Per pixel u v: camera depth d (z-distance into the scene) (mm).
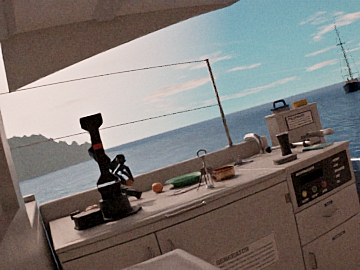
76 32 2075
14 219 576
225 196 1451
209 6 2451
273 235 1522
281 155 1969
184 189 1741
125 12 2170
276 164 1699
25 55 1946
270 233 1517
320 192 1646
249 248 1469
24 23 1831
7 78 1894
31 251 694
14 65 1916
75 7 1858
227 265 1422
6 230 451
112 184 1513
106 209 1466
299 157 1711
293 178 1589
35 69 1962
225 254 1424
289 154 1740
